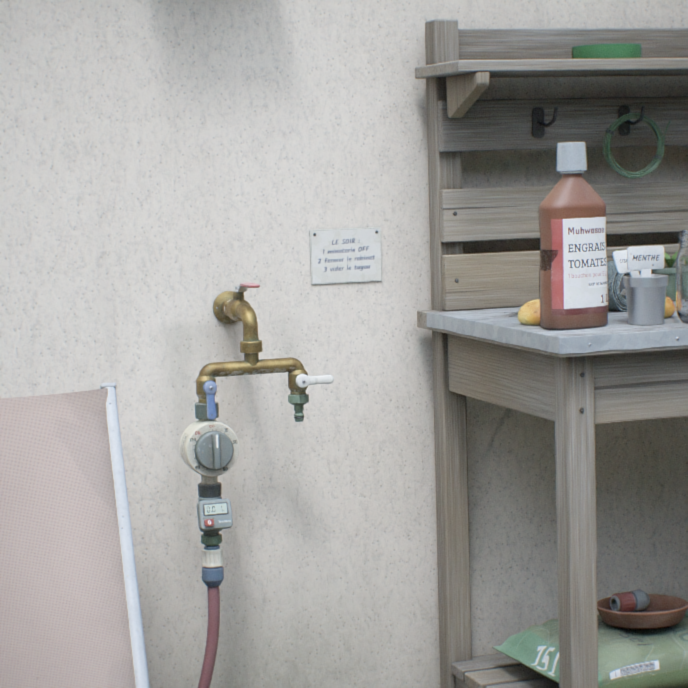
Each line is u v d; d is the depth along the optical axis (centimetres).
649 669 268.6
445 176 286.7
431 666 301.2
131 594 237.9
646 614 273.9
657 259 255.4
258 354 272.3
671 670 270.0
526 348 252.0
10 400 256.0
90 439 253.6
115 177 275.5
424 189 293.0
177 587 284.9
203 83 278.9
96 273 275.9
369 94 288.3
